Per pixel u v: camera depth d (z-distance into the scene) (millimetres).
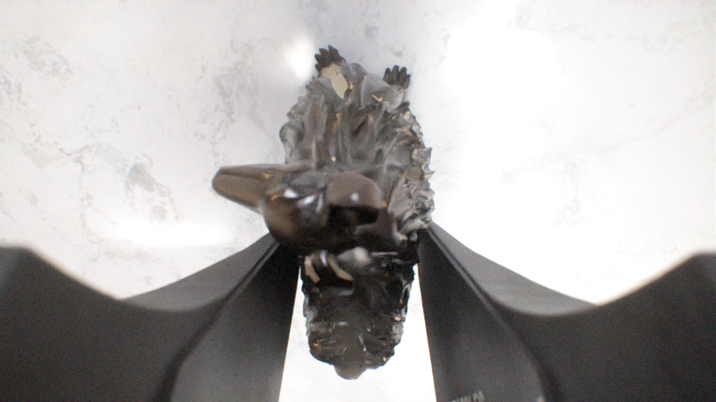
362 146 100
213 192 187
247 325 86
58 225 199
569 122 167
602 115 165
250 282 87
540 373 56
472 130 170
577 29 153
